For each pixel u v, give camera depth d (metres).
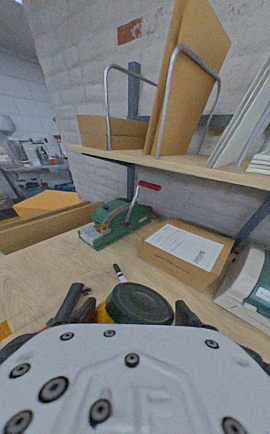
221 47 0.276
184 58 0.237
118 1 0.435
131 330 0.072
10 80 1.697
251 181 0.221
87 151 0.433
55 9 0.568
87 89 0.671
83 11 0.511
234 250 0.614
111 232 0.601
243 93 0.378
